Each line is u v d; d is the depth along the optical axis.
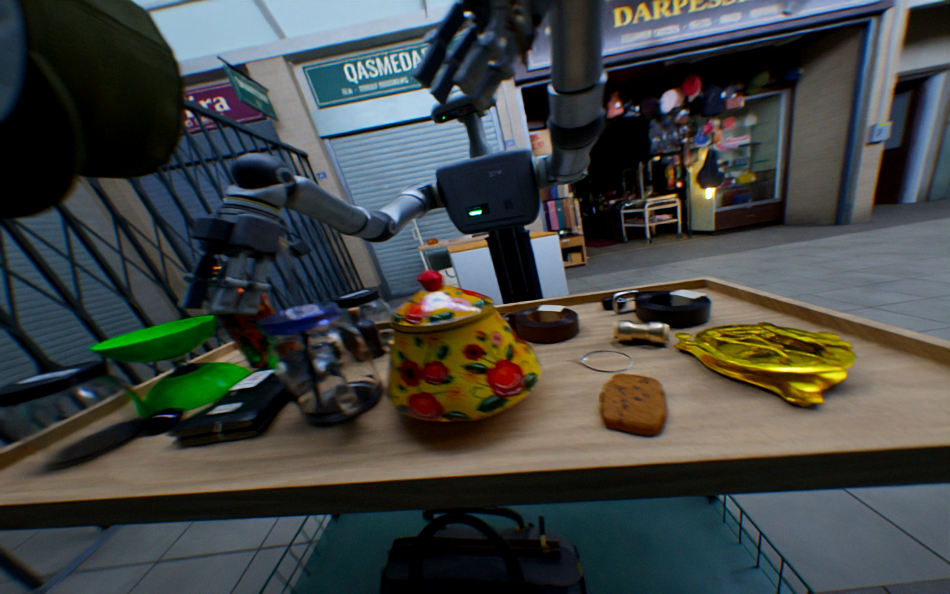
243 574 0.791
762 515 0.717
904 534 0.636
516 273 1.154
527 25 0.202
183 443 0.311
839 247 2.770
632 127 7.001
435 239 3.318
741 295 0.428
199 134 3.175
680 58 3.172
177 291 3.663
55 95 0.180
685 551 0.566
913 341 0.252
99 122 0.215
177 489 0.224
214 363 0.444
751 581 0.509
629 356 0.333
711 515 0.619
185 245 3.658
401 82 3.044
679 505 0.650
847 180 3.504
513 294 1.192
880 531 0.648
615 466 0.181
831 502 0.719
